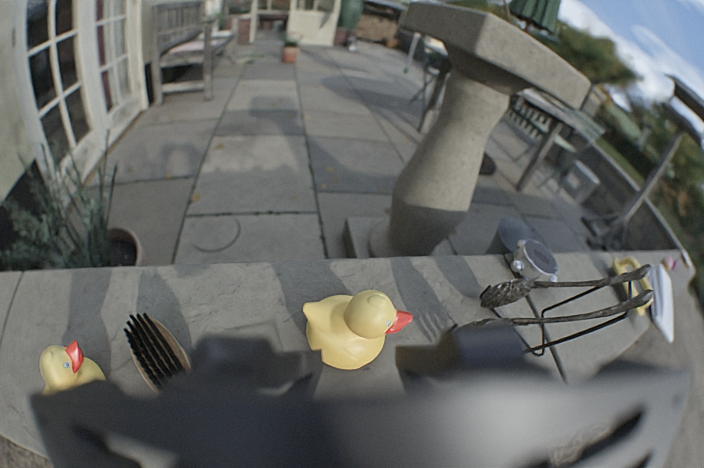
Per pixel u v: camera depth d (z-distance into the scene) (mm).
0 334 156
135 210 1042
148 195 1114
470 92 514
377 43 6259
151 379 177
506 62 354
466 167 652
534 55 337
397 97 2640
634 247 1754
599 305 405
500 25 297
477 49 338
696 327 1372
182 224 1048
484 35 315
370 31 5902
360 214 1276
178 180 1212
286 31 5703
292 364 95
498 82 461
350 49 4518
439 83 1726
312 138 1665
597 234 1742
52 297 222
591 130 1598
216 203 1156
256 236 1081
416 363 101
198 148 1415
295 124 1764
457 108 563
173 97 1908
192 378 59
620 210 1891
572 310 379
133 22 1087
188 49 1580
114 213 1005
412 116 2311
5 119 339
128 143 1375
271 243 1073
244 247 1036
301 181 1354
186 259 948
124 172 1192
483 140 614
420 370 96
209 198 1168
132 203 1064
